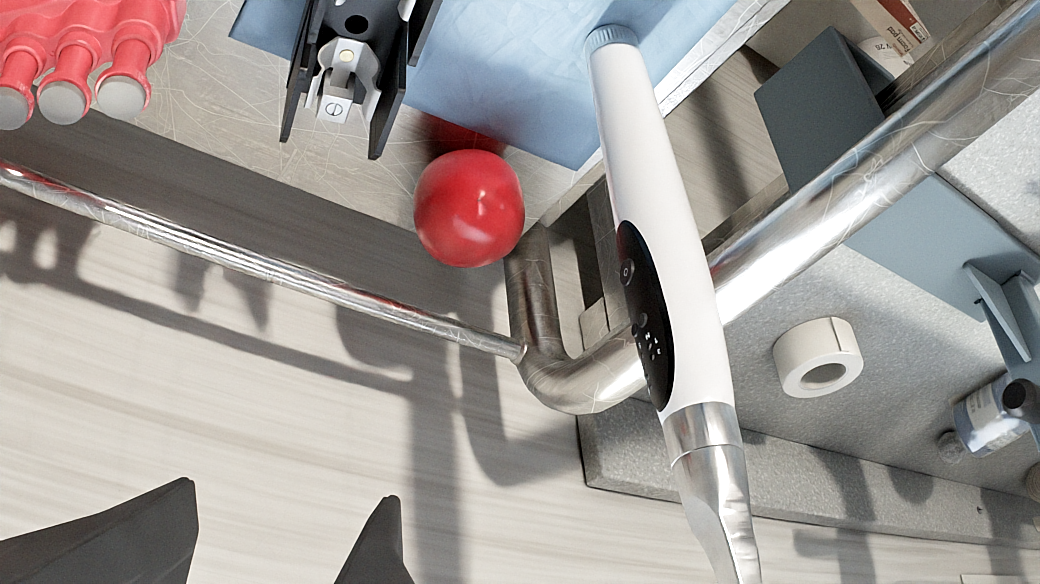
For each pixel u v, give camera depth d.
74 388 0.328
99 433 0.325
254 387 0.393
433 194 0.349
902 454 0.690
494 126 0.377
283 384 0.405
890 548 0.666
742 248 0.319
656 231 0.271
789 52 1.089
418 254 0.518
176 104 0.341
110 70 0.245
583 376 0.370
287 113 0.280
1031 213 0.446
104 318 0.357
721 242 0.499
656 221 0.274
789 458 0.612
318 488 0.384
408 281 0.500
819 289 0.474
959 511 0.745
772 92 0.456
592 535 0.476
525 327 0.421
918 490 0.714
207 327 0.393
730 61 1.053
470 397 0.479
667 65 0.362
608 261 0.571
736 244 0.323
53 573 0.108
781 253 0.308
